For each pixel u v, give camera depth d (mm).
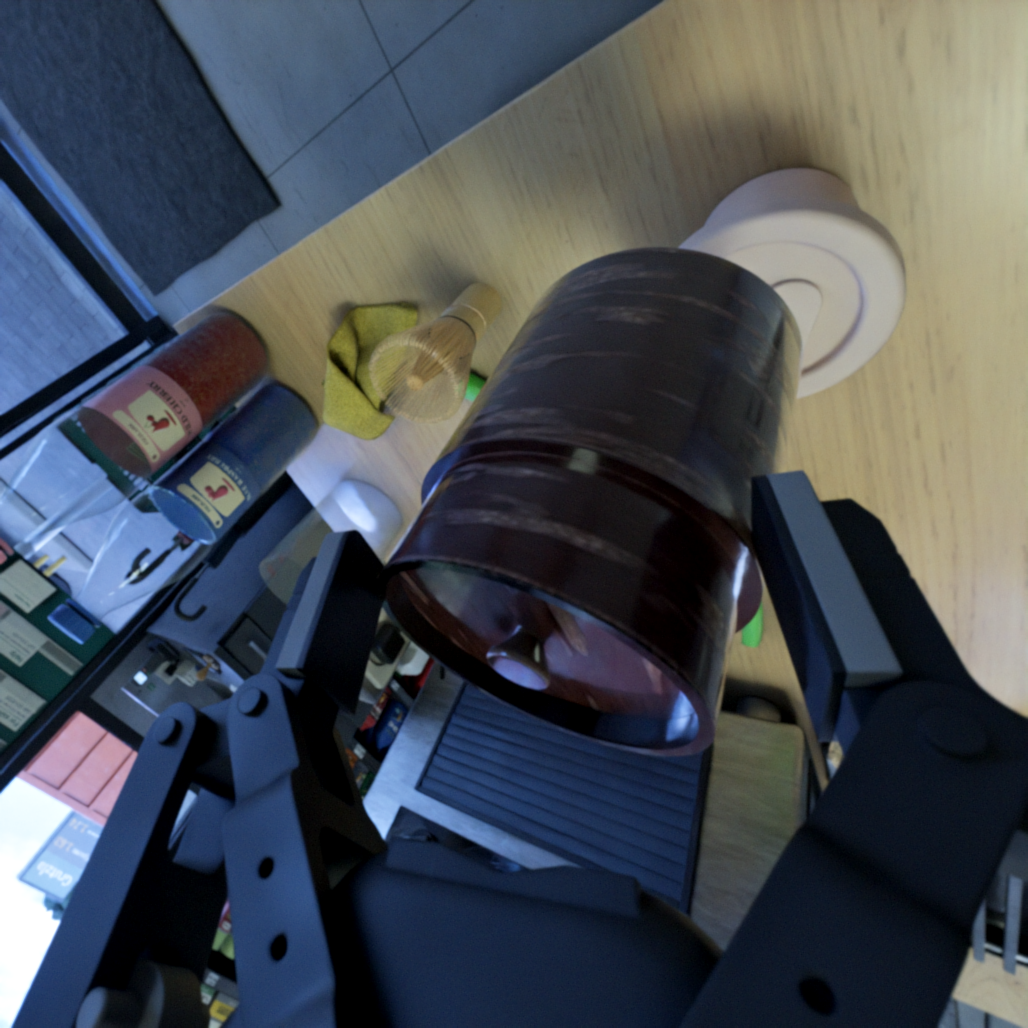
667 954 53
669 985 51
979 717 54
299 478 651
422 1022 57
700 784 445
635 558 89
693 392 107
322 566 117
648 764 479
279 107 1280
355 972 62
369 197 348
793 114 224
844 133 220
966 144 206
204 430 1752
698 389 107
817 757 516
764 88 223
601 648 105
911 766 54
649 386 107
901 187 223
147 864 85
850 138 220
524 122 275
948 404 266
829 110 218
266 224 1545
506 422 112
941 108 203
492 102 1050
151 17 1275
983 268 227
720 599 95
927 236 229
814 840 51
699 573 93
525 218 307
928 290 241
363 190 1318
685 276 128
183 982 80
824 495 331
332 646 109
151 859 86
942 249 229
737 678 494
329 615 110
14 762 1696
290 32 1150
